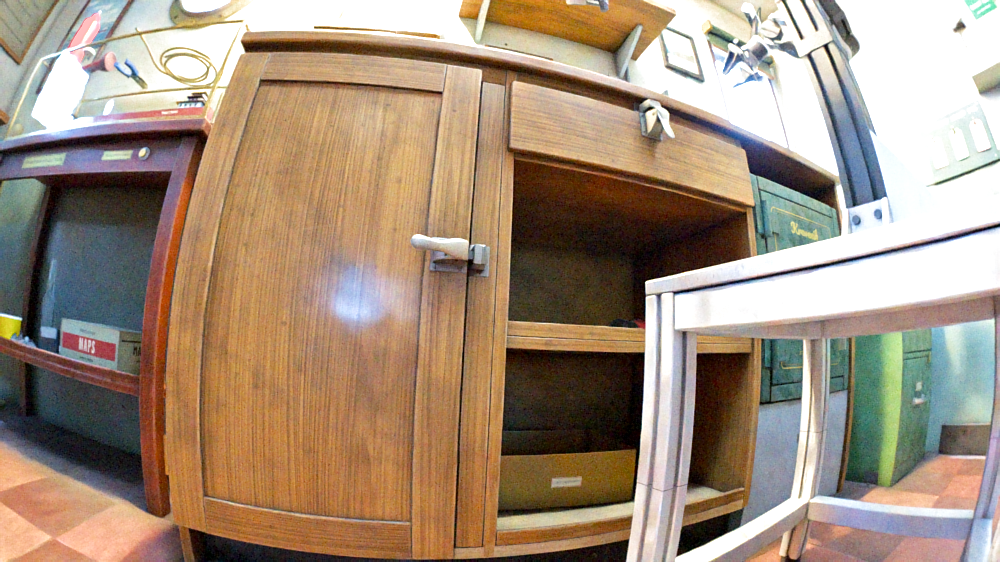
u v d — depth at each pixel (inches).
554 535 21.02
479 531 20.12
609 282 44.76
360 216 21.00
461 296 21.38
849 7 40.62
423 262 21.43
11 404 23.77
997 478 6.15
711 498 23.87
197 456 16.55
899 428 25.65
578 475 27.09
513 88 24.25
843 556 16.55
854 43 19.63
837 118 13.39
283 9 41.37
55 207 29.96
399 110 22.46
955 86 24.09
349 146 21.42
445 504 19.40
